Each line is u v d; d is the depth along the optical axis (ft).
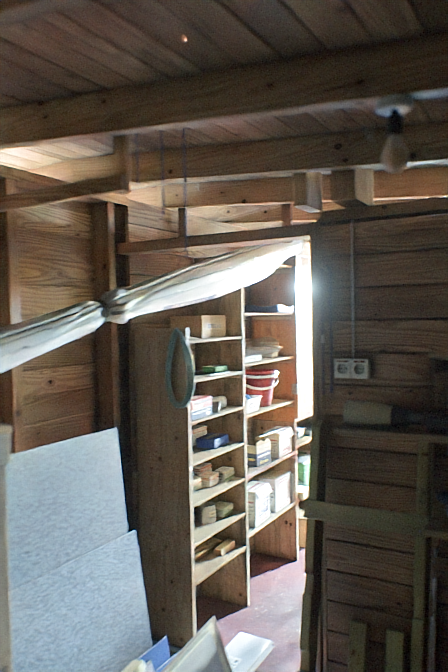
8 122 6.419
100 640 7.375
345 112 6.120
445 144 6.223
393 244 7.201
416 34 4.244
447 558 6.657
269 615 10.698
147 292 8.014
